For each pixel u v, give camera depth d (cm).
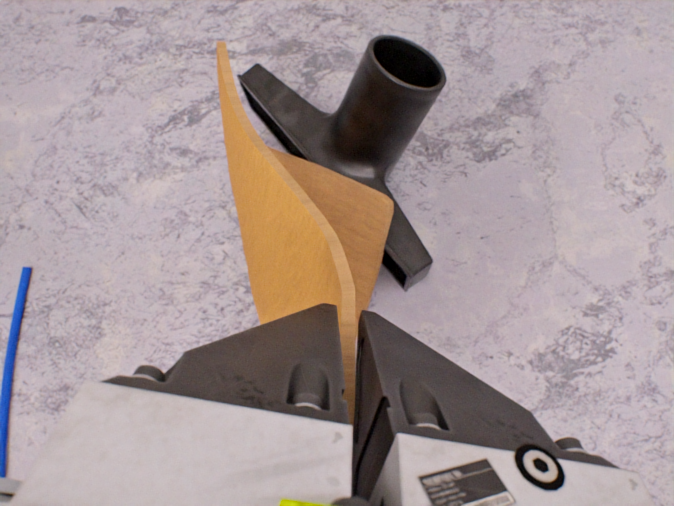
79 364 27.7
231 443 7.2
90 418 7.1
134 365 27.4
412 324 26.5
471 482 7.5
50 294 29.0
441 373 11.1
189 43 32.8
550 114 28.8
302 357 10.4
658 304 25.4
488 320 26.1
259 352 10.2
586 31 30.0
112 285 28.8
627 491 7.9
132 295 28.5
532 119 28.9
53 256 29.7
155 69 32.5
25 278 29.0
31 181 31.2
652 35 29.5
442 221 27.8
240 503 6.5
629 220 26.7
